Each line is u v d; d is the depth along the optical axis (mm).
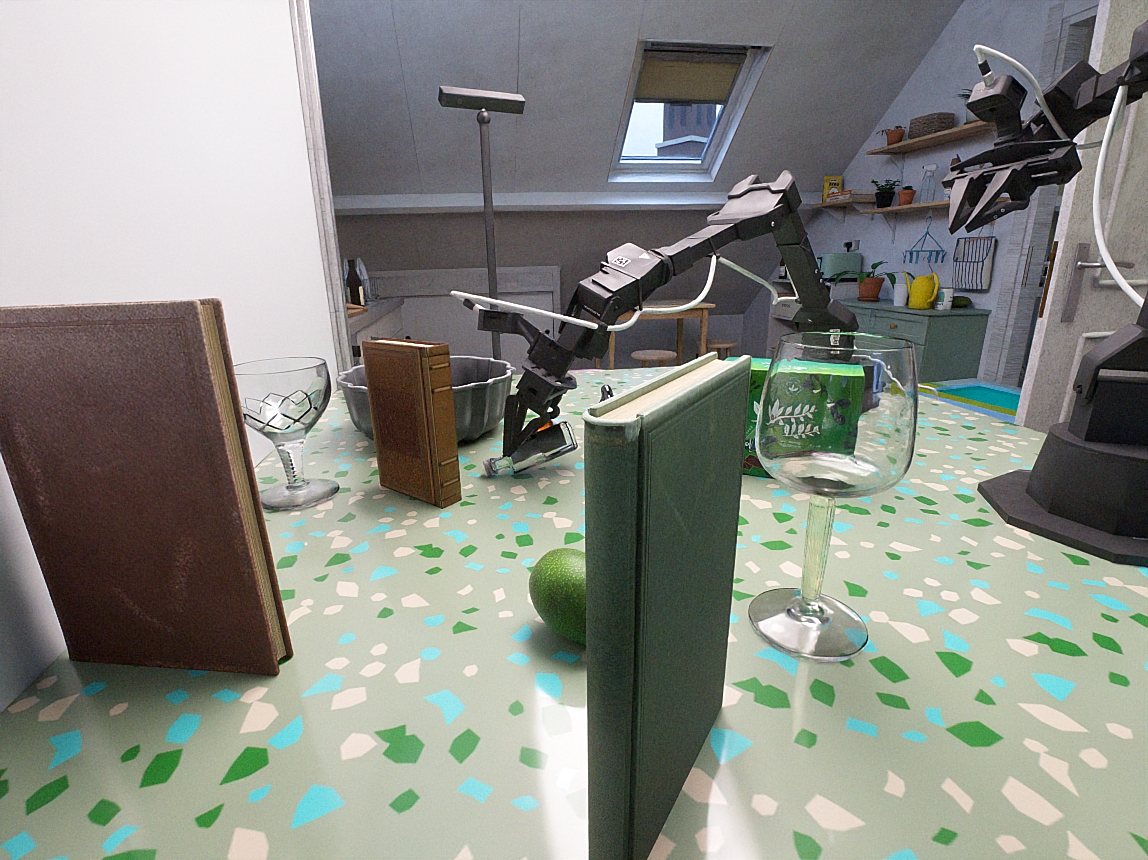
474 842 247
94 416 307
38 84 381
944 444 746
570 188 3640
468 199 3559
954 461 684
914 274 3208
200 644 350
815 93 3152
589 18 2633
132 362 294
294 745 300
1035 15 2365
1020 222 2520
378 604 426
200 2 635
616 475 164
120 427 307
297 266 950
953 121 2800
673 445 187
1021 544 485
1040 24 2348
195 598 339
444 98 1015
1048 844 235
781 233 823
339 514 582
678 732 248
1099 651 350
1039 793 259
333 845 246
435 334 4412
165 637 351
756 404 630
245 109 758
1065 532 485
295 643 383
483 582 453
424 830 253
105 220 451
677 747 251
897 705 316
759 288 4989
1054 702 312
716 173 3653
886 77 3094
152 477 315
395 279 4236
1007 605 402
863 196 3422
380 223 3737
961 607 402
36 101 379
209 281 629
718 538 256
